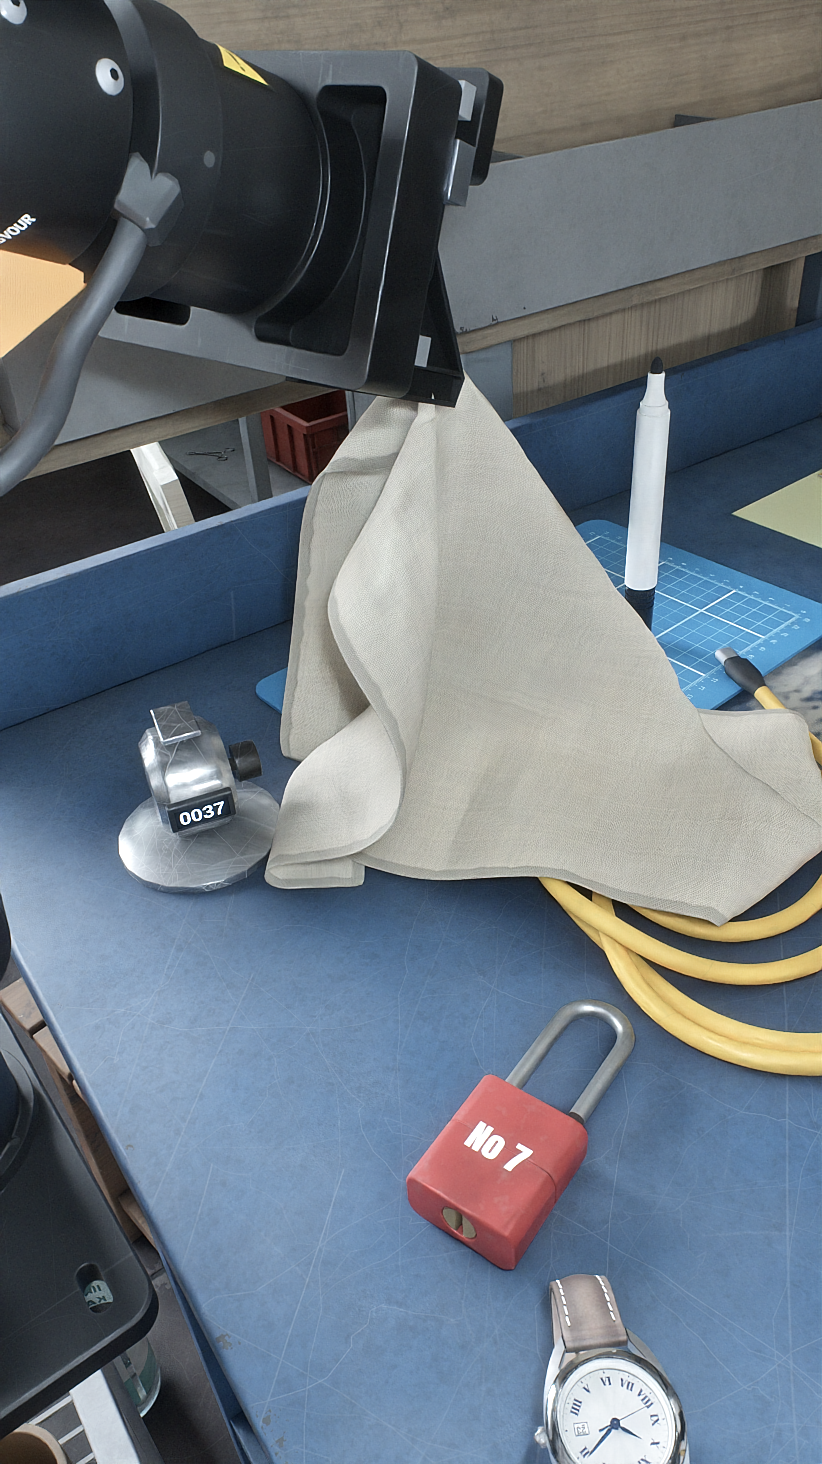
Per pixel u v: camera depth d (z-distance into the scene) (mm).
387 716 366
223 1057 377
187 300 259
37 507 3214
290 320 278
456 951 410
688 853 412
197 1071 373
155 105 211
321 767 461
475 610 444
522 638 452
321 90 250
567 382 746
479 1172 315
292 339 282
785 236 653
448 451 378
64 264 225
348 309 271
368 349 253
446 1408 283
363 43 490
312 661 476
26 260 218
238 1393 292
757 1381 284
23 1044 1626
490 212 529
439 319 339
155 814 474
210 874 445
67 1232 318
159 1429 1191
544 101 556
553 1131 325
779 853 407
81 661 552
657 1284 306
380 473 402
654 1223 320
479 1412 282
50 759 524
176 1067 375
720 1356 289
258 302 267
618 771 467
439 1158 319
